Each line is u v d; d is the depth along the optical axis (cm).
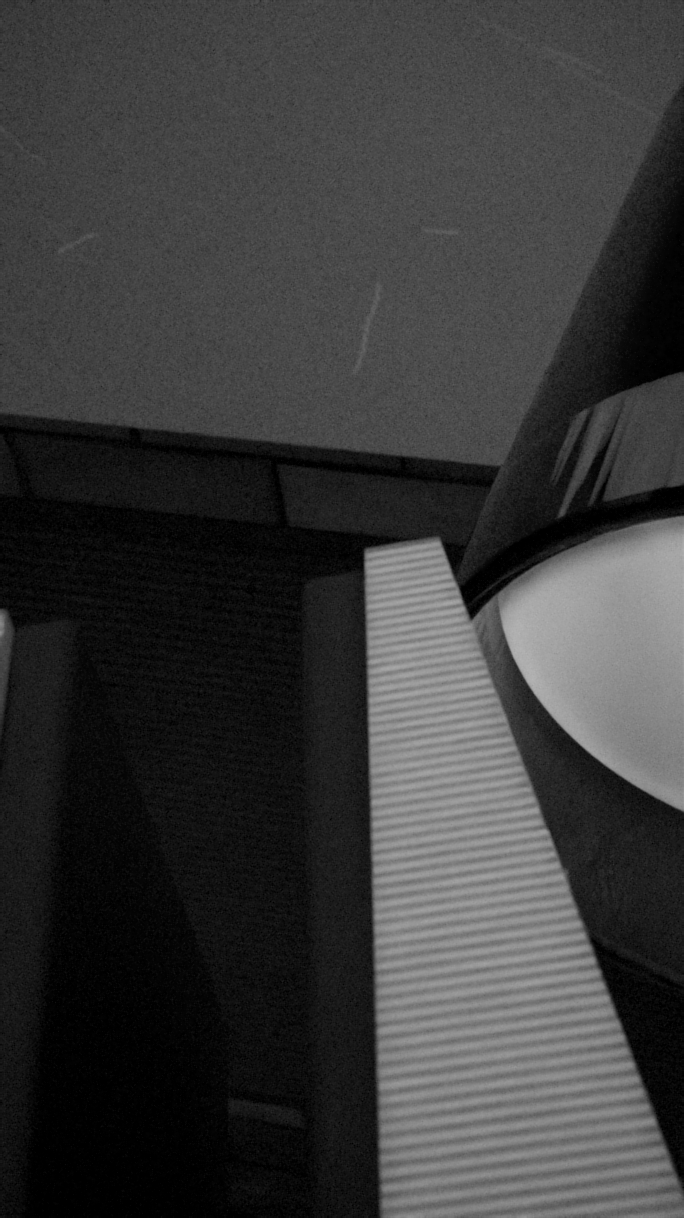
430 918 5.5
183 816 206.2
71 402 36.1
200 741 196.8
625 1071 5.0
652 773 25.5
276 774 197.6
